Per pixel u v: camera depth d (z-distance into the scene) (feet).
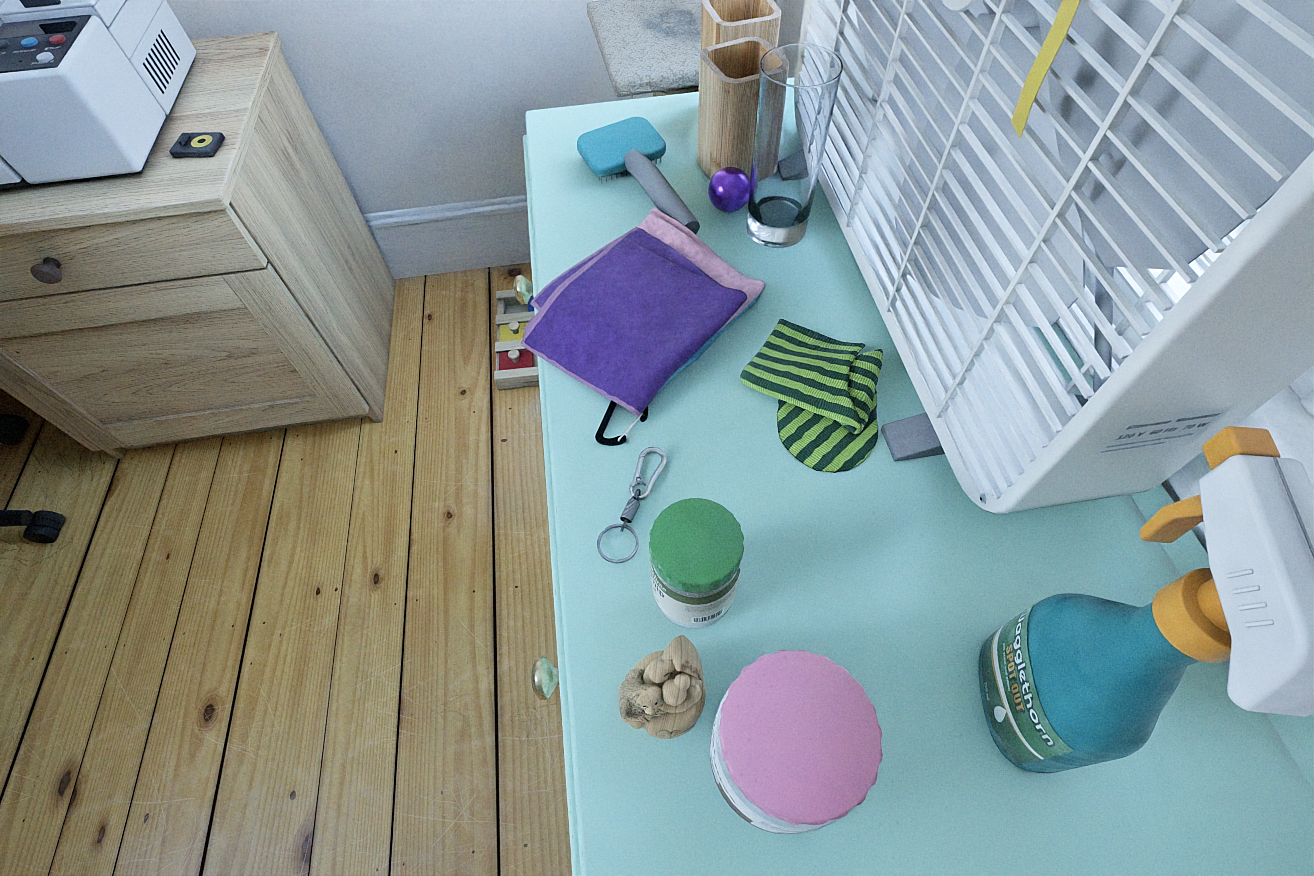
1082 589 1.445
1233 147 0.882
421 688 3.637
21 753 3.508
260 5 3.719
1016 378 1.668
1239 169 0.875
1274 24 0.720
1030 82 1.060
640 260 1.952
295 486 4.366
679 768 1.274
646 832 1.217
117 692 3.668
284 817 3.311
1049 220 1.113
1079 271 1.327
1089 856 1.178
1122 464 1.250
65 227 2.934
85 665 3.755
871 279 1.889
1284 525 0.736
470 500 4.273
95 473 4.465
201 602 3.943
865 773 0.980
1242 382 1.047
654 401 1.757
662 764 1.278
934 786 1.245
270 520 4.232
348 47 3.969
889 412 1.717
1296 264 0.809
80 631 3.865
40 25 2.783
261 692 3.648
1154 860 1.172
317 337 3.805
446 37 4.007
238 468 4.455
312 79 4.089
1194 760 1.257
